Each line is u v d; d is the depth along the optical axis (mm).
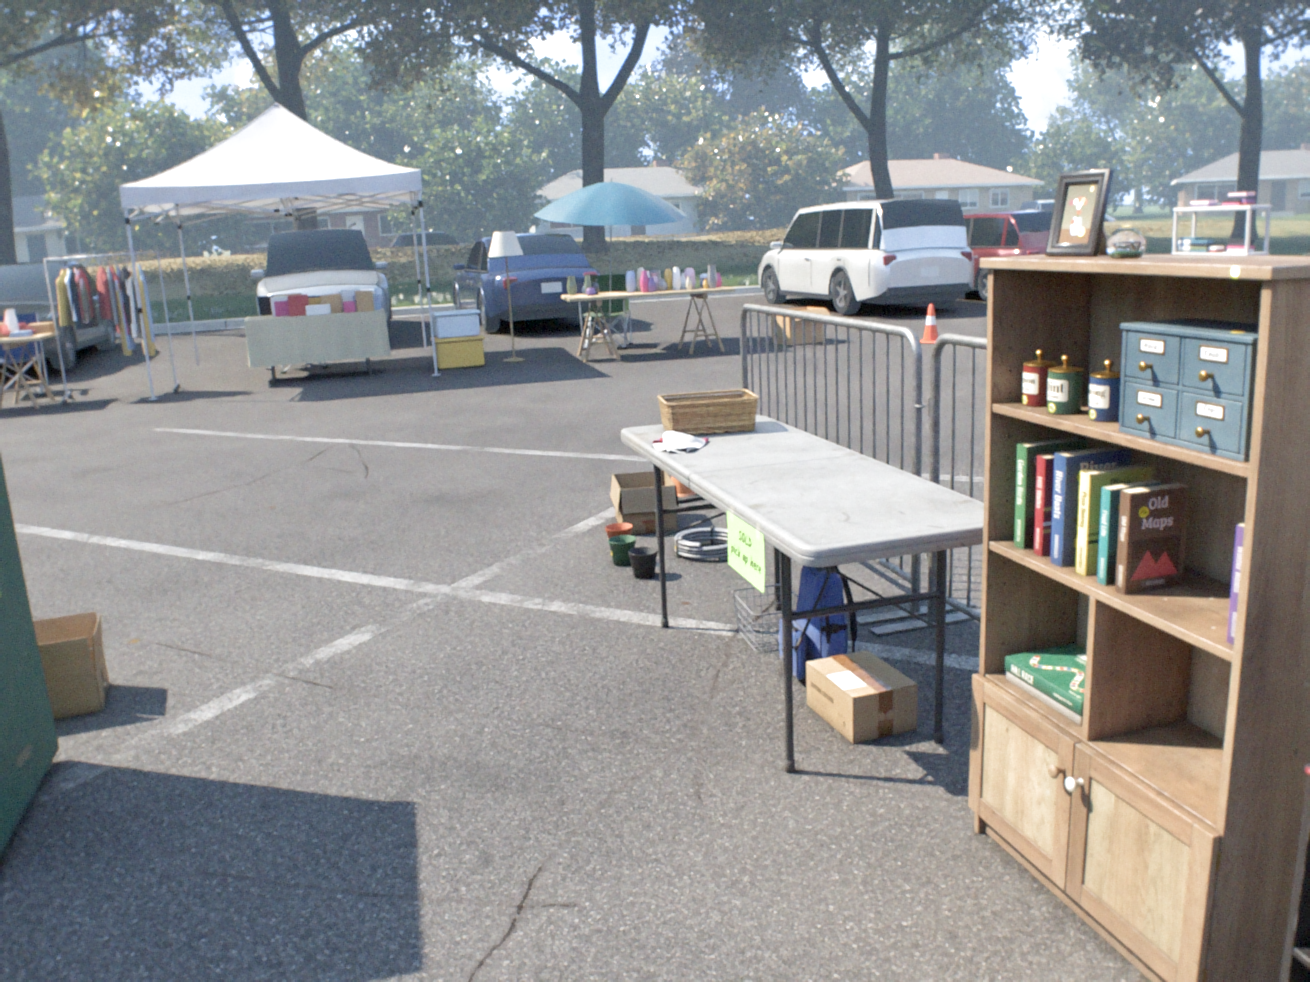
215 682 3825
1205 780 1996
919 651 3787
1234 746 1783
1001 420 2400
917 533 2618
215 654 4097
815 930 2307
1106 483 2150
